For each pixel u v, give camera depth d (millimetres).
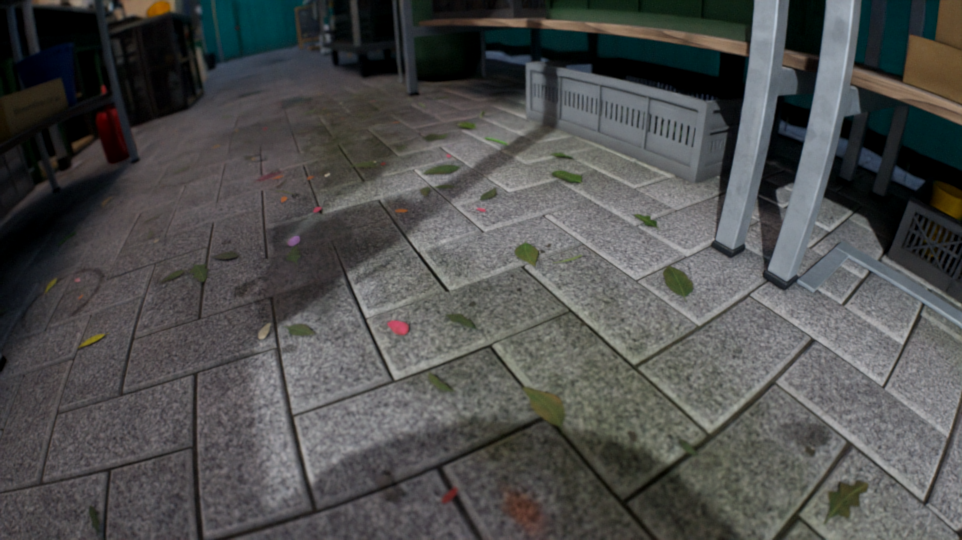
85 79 1930
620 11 760
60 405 332
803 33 556
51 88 716
